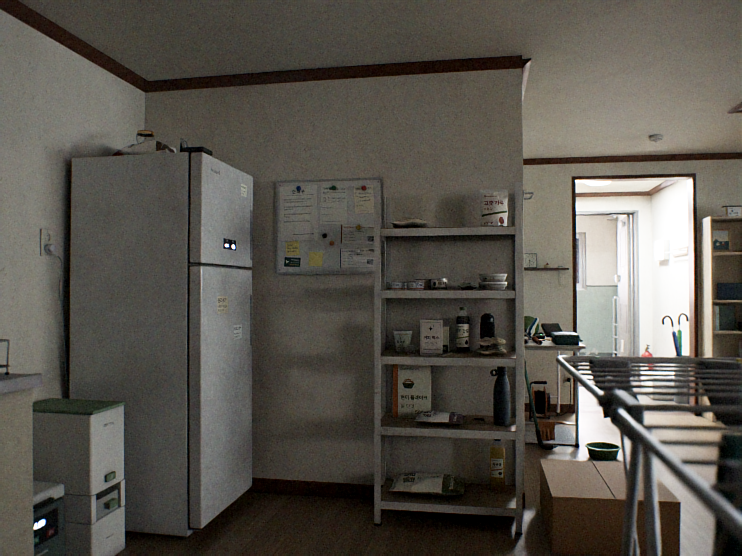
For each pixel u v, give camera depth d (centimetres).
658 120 422.2
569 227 547.1
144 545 259.5
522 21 266.7
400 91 321.6
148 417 267.6
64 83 279.4
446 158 316.5
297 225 329.0
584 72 329.5
